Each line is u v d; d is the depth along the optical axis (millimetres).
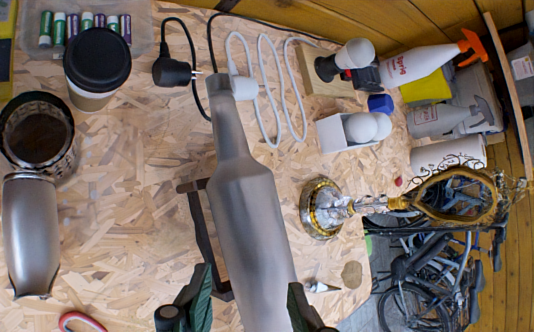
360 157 643
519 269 1956
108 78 218
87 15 282
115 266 290
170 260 334
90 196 284
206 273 208
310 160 528
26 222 171
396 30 667
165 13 375
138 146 330
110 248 290
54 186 216
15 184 174
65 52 200
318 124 549
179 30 387
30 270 165
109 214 296
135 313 292
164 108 359
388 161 734
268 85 488
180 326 145
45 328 223
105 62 218
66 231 261
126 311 287
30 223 173
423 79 803
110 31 219
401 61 731
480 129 845
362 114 493
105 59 218
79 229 271
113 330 272
